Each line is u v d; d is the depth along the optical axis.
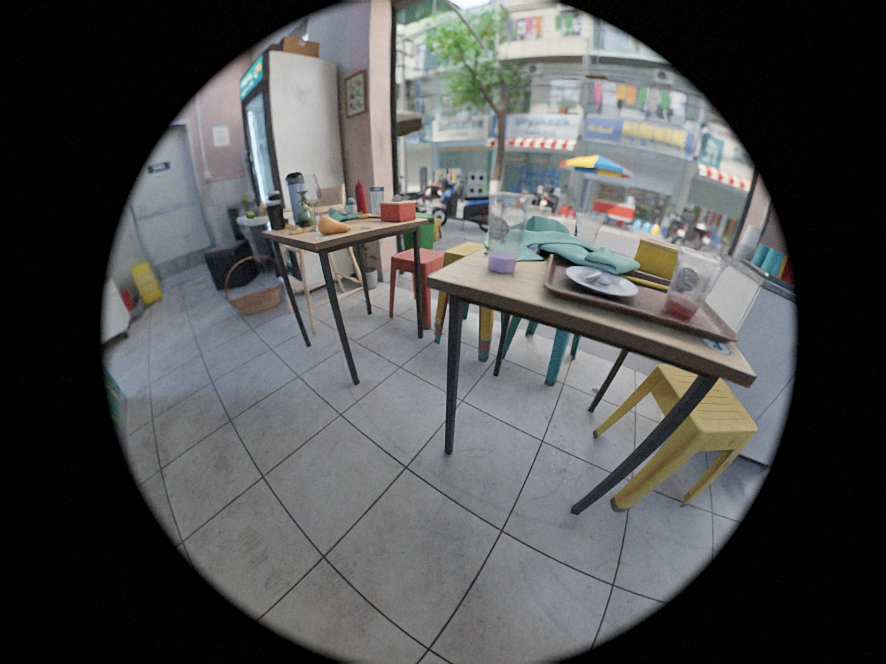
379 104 1.461
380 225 0.969
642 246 0.572
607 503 0.692
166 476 0.612
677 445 0.502
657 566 0.480
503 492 0.754
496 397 1.124
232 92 1.850
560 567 0.541
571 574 0.519
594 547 0.576
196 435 0.803
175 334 1.432
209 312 1.733
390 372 1.245
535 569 0.544
